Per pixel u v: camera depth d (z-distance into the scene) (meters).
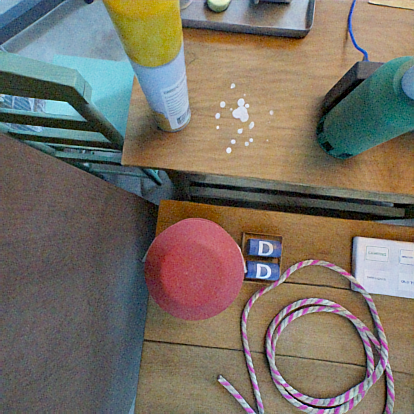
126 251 0.408
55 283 0.209
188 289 0.238
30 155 0.163
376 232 0.456
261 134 0.389
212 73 0.398
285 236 0.455
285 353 0.437
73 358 0.258
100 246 0.297
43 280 0.192
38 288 0.187
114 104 0.822
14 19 1.171
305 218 0.458
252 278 0.447
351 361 0.436
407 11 0.406
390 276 0.433
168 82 0.257
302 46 0.402
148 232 0.566
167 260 0.240
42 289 0.192
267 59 0.400
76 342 0.260
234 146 0.388
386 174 0.384
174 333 0.440
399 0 0.406
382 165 0.385
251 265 0.418
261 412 0.420
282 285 0.448
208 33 0.404
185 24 0.397
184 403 0.431
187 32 0.404
